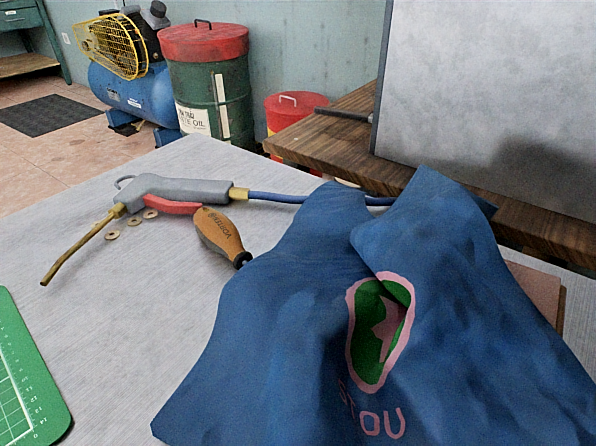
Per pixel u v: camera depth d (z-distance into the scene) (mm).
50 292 329
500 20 448
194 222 377
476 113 517
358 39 1639
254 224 405
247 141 1995
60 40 3238
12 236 390
